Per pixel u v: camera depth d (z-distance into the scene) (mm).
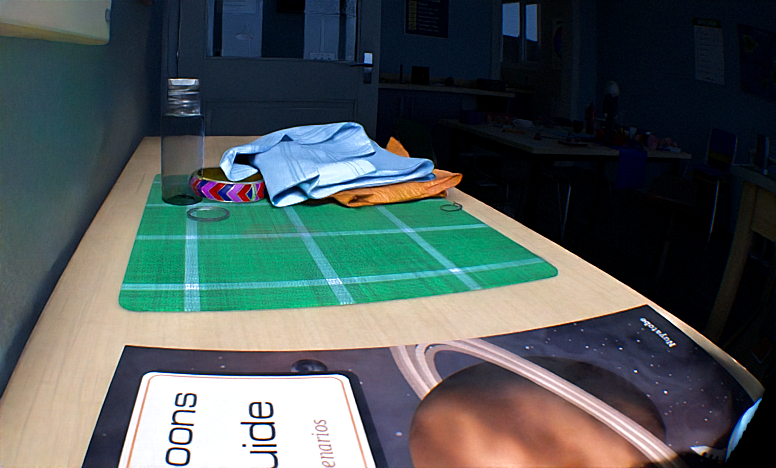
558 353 166
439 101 3623
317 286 258
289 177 393
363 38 2281
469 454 117
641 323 176
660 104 3471
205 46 2098
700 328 1481
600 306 221
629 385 132
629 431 106
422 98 3594
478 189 2328
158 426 131
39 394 150
